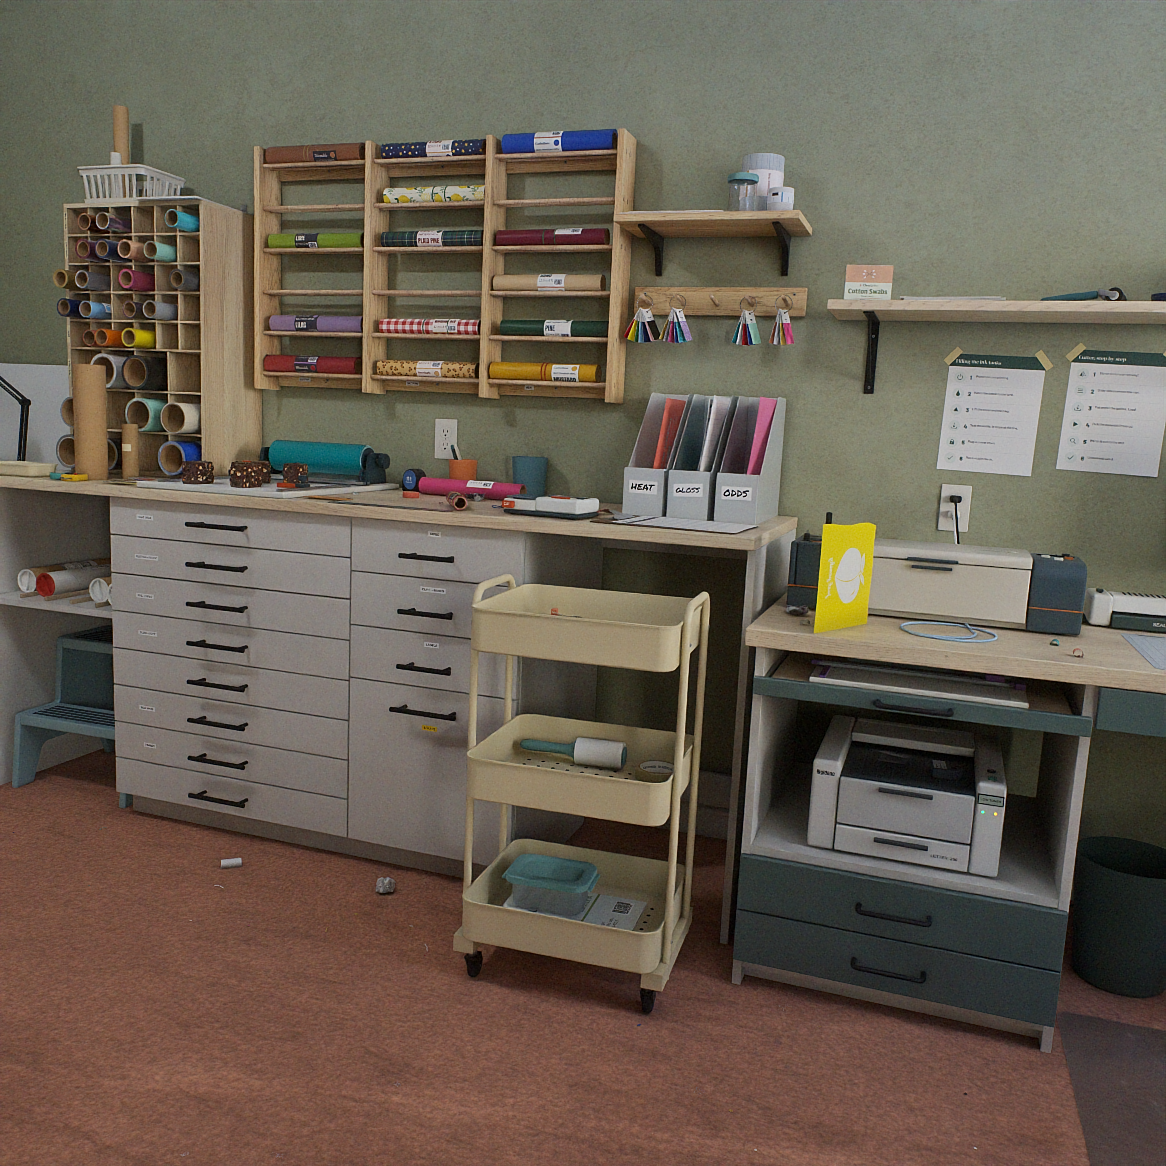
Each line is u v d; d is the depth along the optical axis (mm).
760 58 2582
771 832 2138
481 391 2829
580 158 2708
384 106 2932
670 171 2691
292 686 2568
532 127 2797
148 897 2367
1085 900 2171
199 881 2459
